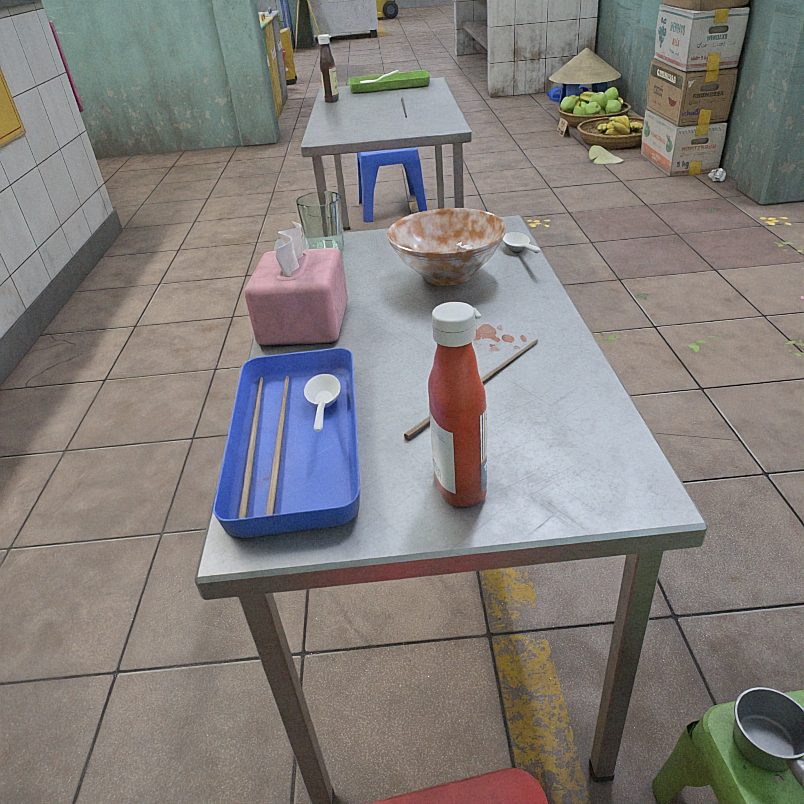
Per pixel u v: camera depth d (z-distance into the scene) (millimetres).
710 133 2667
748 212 2391
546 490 605
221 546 579
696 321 1797
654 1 3262
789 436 1388
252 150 3634
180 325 2008
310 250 890
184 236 2625
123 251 2543
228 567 559
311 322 829
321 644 1066
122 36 3401
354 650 1052
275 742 942
